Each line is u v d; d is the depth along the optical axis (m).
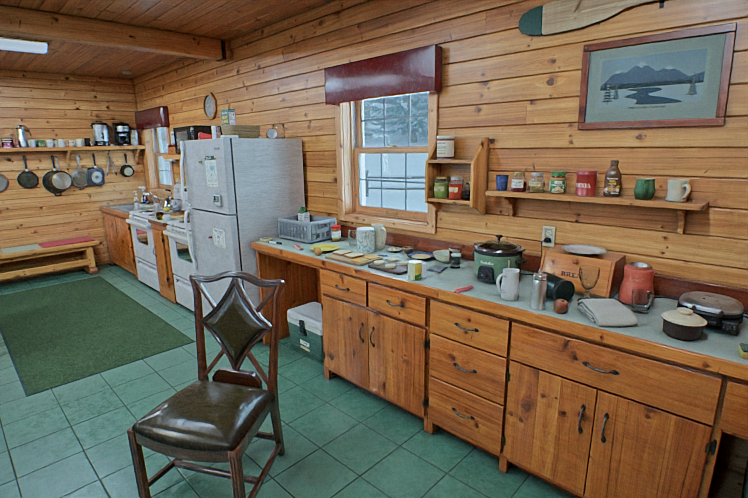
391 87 2.878
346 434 2.478
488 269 2.243
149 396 2.889
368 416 2.645
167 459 2.281
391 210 3.323
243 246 3.452
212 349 3.579
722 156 1.803
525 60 2.320
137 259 5.394
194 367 3.279
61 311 4.469
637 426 1.650
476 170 2.493
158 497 2.021
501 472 2.156
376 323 2.597
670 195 1.860
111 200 6.352
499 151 2.518
